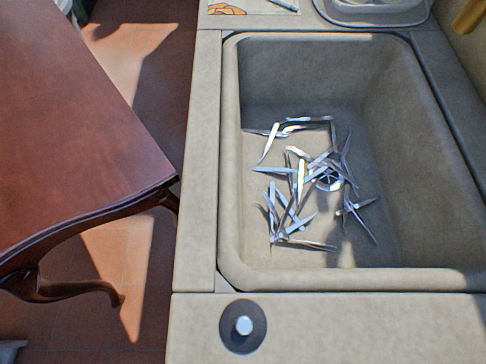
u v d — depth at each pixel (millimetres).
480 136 427
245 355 292
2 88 639
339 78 620
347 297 319
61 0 1218
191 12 2004
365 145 623
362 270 339
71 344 1032
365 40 544
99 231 1236
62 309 1088
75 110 608
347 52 563
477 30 475
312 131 641
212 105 455
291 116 654
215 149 415
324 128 646
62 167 540
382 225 536
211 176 393
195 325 305
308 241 507
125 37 1871
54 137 574
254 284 327
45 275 1147
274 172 590
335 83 632
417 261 467
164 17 1976
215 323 306
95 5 2045
